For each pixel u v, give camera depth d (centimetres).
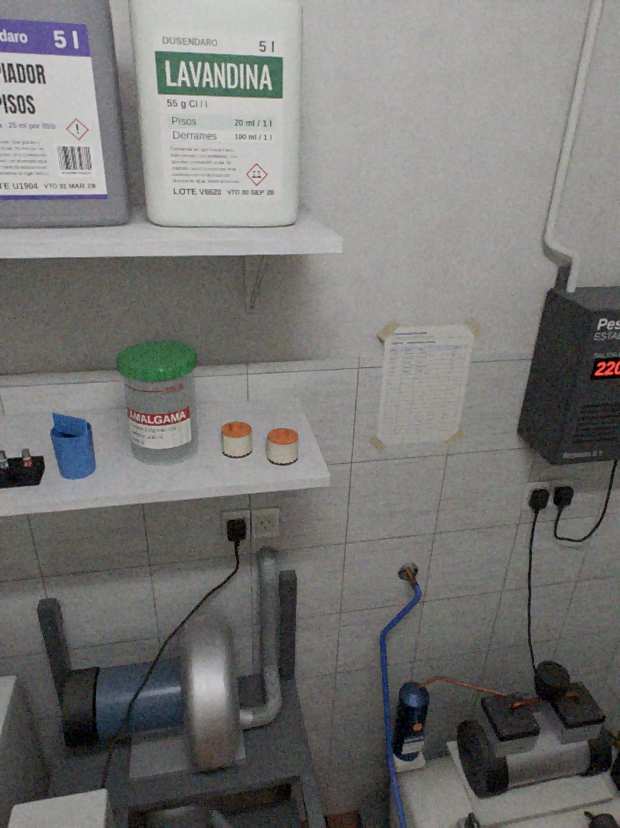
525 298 107.8
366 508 121.7
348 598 132.5
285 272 96.7
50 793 110.7
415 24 84.2
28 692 126.1
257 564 122.7
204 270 93.9
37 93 62.2
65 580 114.8
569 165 98.1
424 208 96.5
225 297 96.6
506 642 151.1
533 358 112.0
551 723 132.0
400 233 97.6
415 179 94.1
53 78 62.0
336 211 93.9
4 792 101.4
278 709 122.2
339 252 69.7
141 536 113.7
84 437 79.5
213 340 99.5
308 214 83.6
